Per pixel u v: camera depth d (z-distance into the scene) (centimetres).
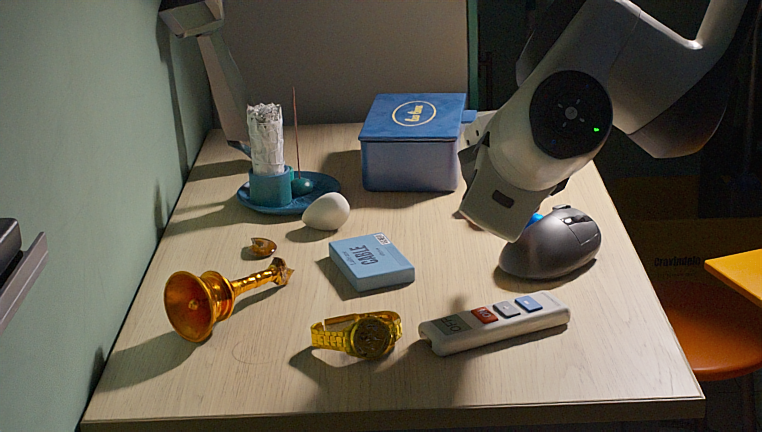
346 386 110.4
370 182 155.1
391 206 151.2
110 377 113.9
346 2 183.4
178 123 161.6
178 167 160.4
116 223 124.8
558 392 107.7
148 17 144.7
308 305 126.3
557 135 96.3
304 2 183.4
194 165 169.1
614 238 138.9
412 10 183.9
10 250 72.1
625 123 103.8
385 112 161.8
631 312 121.5
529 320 117.4
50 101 102.9
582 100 96.2
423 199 153.0
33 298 96.2
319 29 185.0
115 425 106.8
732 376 168.6
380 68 187.3
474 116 159.4
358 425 106.8
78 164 111.0
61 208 105.0
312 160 168.7
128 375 114.1
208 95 187.7
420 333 117.1
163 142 150.9
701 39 104.1
